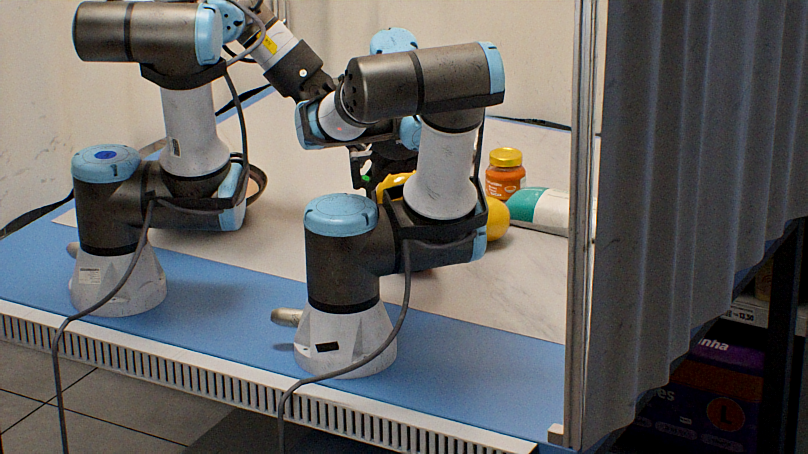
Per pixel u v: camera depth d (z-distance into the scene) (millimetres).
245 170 2337
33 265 2504
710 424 3141
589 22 1825
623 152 1937
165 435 3590
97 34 2167
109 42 2168
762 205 2443
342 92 2073
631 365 2064
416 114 2044
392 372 2216
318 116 2191
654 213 2068
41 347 2375
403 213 2181
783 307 2813
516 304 2373
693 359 3116
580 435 2041
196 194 2283
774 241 2605
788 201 2587
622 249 1989
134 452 3534
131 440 3575
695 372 3119
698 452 3183
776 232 2543
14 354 3903
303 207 2666
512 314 2348
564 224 2547
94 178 2294
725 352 3106
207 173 2269
